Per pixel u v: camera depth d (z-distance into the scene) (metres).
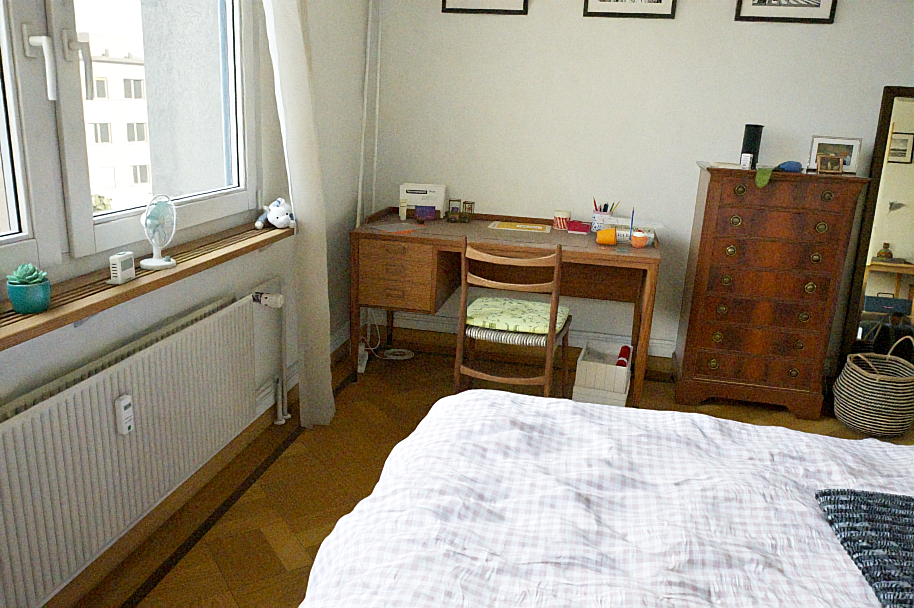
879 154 3.281
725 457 1.398
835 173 3.102
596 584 0.986
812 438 1.480
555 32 3.498
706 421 1.526
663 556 1.065
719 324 3.268
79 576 1.897
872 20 3.204
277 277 2.837
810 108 3.350
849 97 3.304
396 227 3.376
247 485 2.513
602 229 3.335
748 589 1.010
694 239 3.418
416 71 3.687
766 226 3.117
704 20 3.347
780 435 1.493
